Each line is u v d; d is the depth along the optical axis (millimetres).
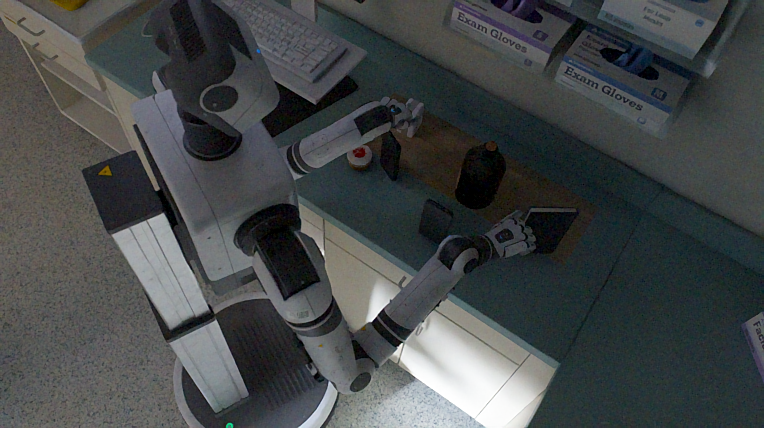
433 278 1177
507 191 1594
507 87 1595
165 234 999
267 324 1988
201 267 1053
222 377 1601
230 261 1019
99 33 1892
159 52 1787
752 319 1391
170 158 951
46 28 1943
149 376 2131
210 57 753
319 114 1697
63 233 2409
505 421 1866
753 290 1482
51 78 2432
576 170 1630
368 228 1510
